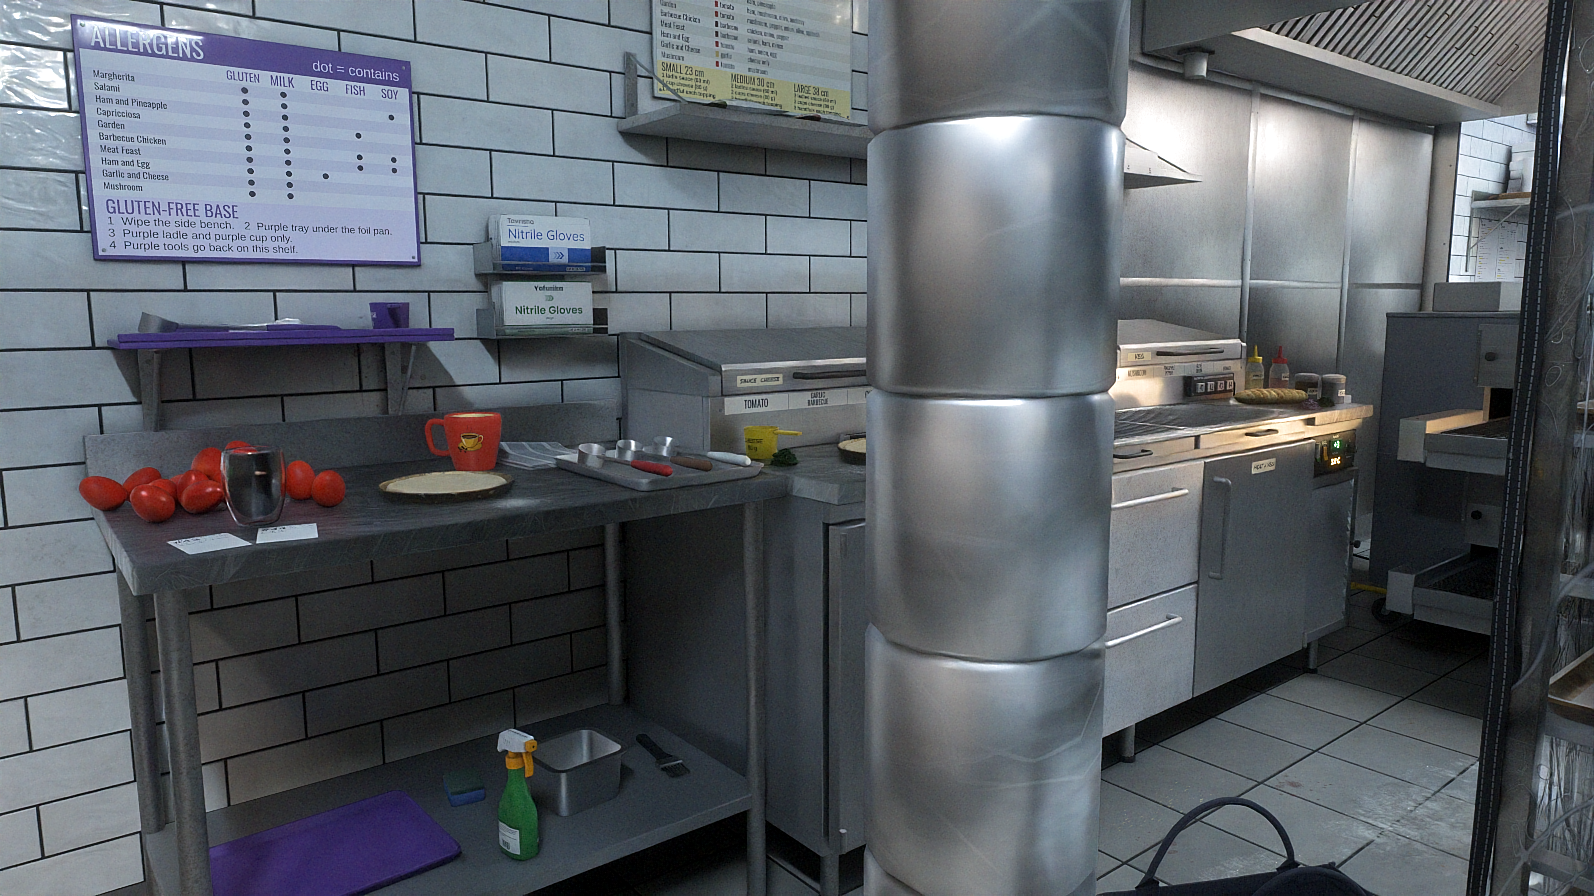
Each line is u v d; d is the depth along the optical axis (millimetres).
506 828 1780
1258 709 3074
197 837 1397
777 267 2749
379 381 2134
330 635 2126
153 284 1868
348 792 2032
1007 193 90
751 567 1954
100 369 1832
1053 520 95
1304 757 2753
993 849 99
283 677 2077
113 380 1846
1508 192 5647
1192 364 3327
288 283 2008
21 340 1757
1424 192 5305
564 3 2300
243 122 1917
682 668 2347
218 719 2011
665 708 2427
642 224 2481
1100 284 95
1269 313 4429
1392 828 2371
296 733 2104
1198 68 3629
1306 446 2988
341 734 2161
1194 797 2530
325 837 1853
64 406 1806
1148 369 3173
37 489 1793
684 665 2339
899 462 99
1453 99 4616
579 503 1685
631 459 2049
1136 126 3688
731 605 2163
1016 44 89
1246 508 2804
